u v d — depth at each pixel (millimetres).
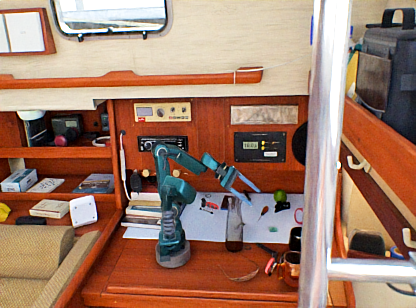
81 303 1325
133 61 1349
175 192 974
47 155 1831
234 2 1213
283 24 1229
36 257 1478
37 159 2245
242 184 1992
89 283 1359
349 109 803
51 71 1405
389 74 649
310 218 358
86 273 1342
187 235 1628
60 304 1168
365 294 1330
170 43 1302
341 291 1262
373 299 1318
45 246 1485
